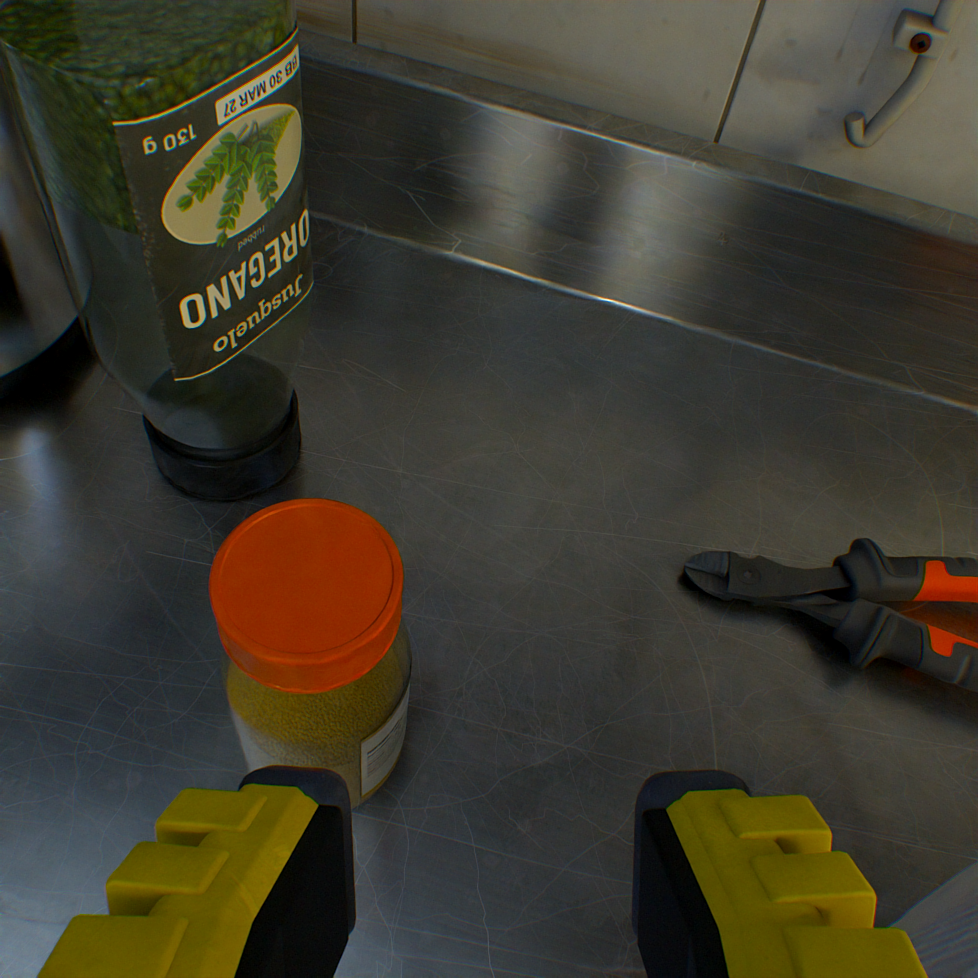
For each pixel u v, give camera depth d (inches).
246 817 4.10
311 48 18.50
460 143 18.98
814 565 17.44
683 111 18.74
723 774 4.39
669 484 18.18
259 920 3.57
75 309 17.89
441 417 18.53
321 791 4.35
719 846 3.90
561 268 20.63
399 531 16.87
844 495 18.49
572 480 17.97
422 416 18.49
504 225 20.21
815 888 3.59
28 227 15.75
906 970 3.16
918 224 17.40
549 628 16.06
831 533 17.91
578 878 13.75
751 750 15.19
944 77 16.71
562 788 14.49
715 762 15.01
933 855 14.50
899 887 14.16
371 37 19.51
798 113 18.07
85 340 18.67
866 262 18.31
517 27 18.42
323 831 4.14
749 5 16.81
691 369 20.06
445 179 19.76
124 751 14.10
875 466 19.02
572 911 13.48
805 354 20.47
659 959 4.00
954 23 15.97
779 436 19.21
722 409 19.48
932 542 18.06
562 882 13.69
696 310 20.42
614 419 19.00
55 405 17.67
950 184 18.22
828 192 17.59
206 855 3.83
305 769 4.48
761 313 19.98
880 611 15.90
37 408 17.58
